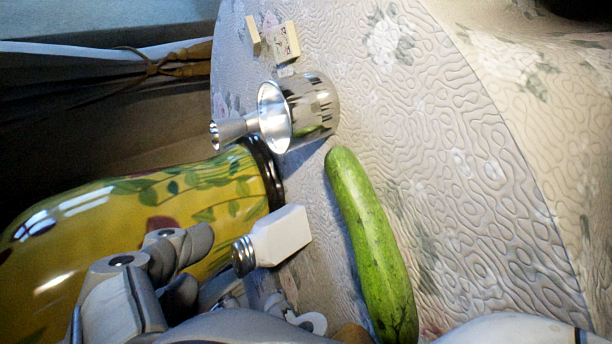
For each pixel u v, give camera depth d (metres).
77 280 0.330
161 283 0.115
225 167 0.486
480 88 0.230
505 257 0.222
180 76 0.882
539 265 0.205
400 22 0.284
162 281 0.115
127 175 0.439
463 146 0.242
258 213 0.461
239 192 0.462
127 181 0.422
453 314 0.258
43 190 0.956
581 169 0.217
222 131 0.472
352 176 0.310
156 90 1.021
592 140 0.226
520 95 0.229
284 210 0.440
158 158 1.124
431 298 0.275
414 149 0.280
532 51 0.266
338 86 0.361
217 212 0.435
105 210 0.376
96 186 0.408
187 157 1.157
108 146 1.022
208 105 1.191
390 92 0.299
